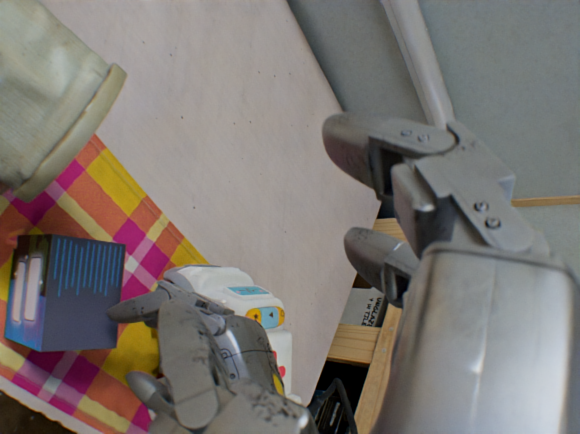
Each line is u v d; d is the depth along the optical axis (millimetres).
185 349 126
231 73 597
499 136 781
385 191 153
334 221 805
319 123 778
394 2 601
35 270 326
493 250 88
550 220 878
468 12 635
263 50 657
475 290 83
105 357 426
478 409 68
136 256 463
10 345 351
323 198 778
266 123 656
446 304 82
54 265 317
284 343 454
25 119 238
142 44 479
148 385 330
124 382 441
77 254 333
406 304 92
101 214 431
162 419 108
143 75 479
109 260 355
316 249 752
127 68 462
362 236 193
